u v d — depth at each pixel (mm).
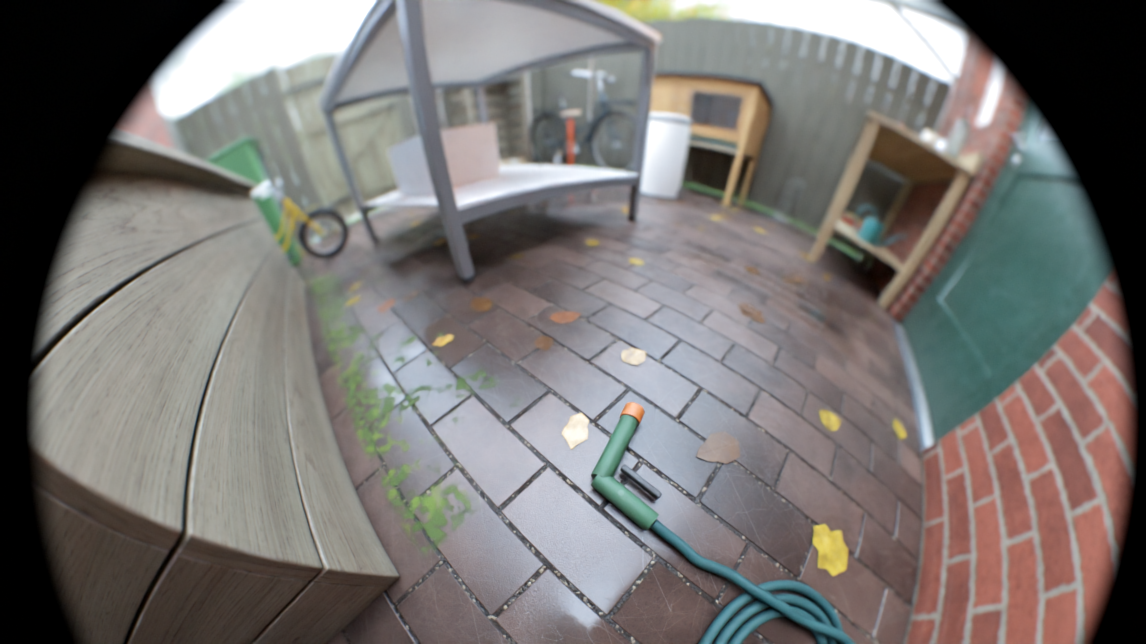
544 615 280
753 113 1004
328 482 286
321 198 1393
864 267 1289
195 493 75
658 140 1168
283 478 194
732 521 344
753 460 399
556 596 293
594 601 291
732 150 1305
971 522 181
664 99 1247
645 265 781
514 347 539
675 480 381
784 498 361
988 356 247
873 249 757
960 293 377
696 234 1034
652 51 438
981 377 264
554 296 654
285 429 248
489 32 323
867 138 421
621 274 735
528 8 222
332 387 483
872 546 298
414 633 253
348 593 216
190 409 93
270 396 245
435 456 397
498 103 1841
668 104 1268
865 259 1354
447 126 1735
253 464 156
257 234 409
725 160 1677
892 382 536
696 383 491
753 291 733
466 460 395
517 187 643
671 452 407
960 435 278
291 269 738
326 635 210
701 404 462
